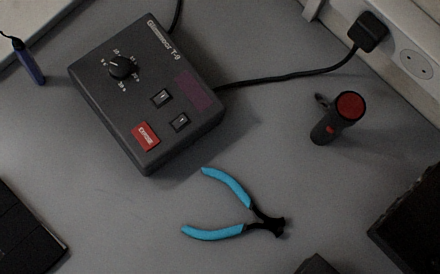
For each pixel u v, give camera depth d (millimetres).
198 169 738
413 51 629
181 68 709
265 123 759
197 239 718
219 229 715
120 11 778
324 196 744
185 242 716
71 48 761
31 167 721
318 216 737
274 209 734
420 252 697
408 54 640
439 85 639
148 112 693
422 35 621
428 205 711
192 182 734
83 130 737
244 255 718
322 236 732
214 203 730
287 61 782
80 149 731
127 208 719
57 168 723
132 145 682
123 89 697
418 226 704
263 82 768
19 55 646
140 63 706
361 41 647
